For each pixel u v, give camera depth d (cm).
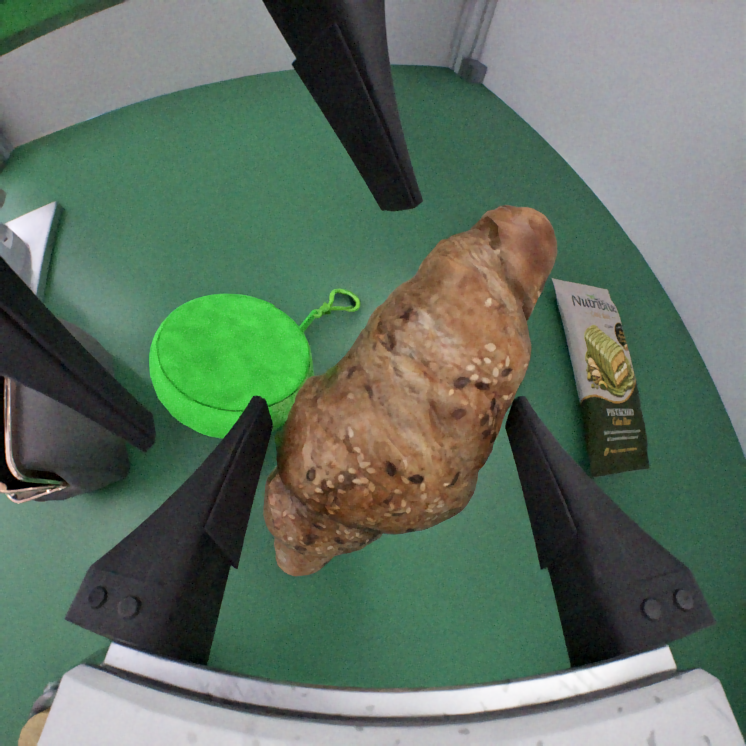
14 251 22.1
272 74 42.0
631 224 35.8
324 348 25.6
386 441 7.9
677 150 25.5
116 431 5.1
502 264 8.2
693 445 27.0
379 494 8.3
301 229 29.4
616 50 25.6
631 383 25.3
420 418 8.1
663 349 30.7
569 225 35.1
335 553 10.6
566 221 35.3
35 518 17.8
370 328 9.1
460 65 47.1
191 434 22.2
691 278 30.2
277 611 18.9
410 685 17.8
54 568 16.9
